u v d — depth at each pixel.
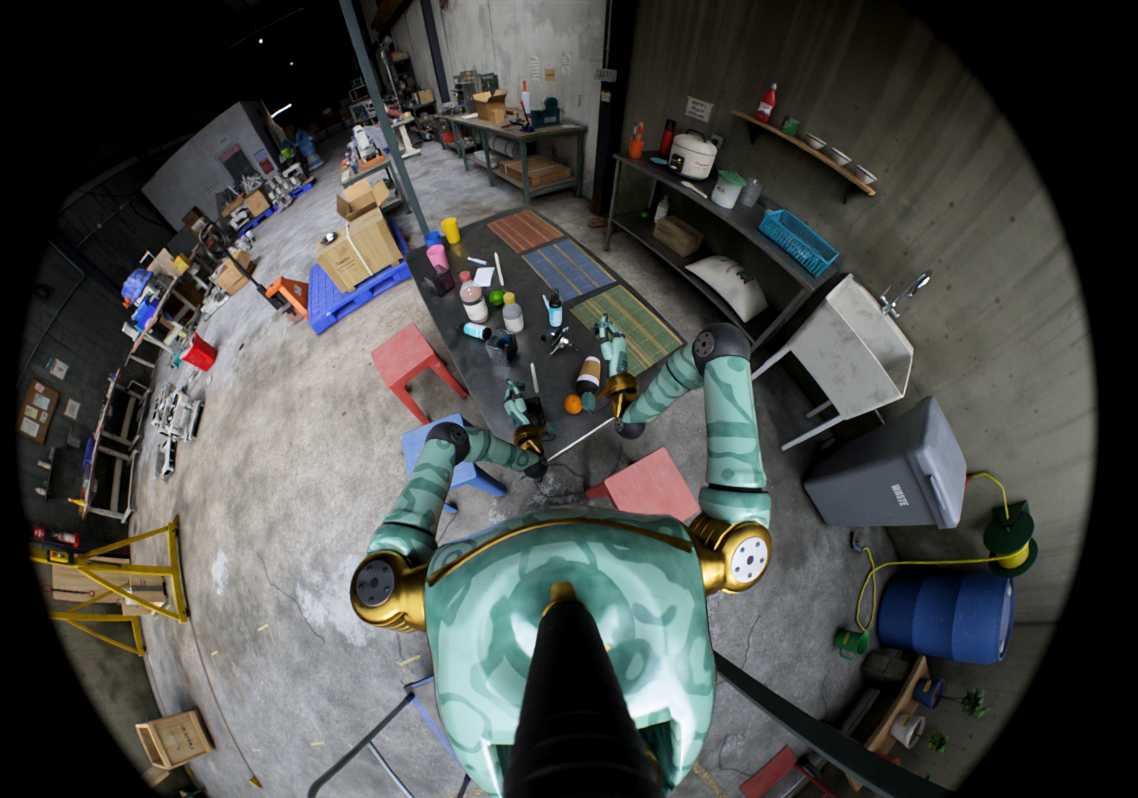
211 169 2.109
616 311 0.871
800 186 0.873
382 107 0.735
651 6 0.571
